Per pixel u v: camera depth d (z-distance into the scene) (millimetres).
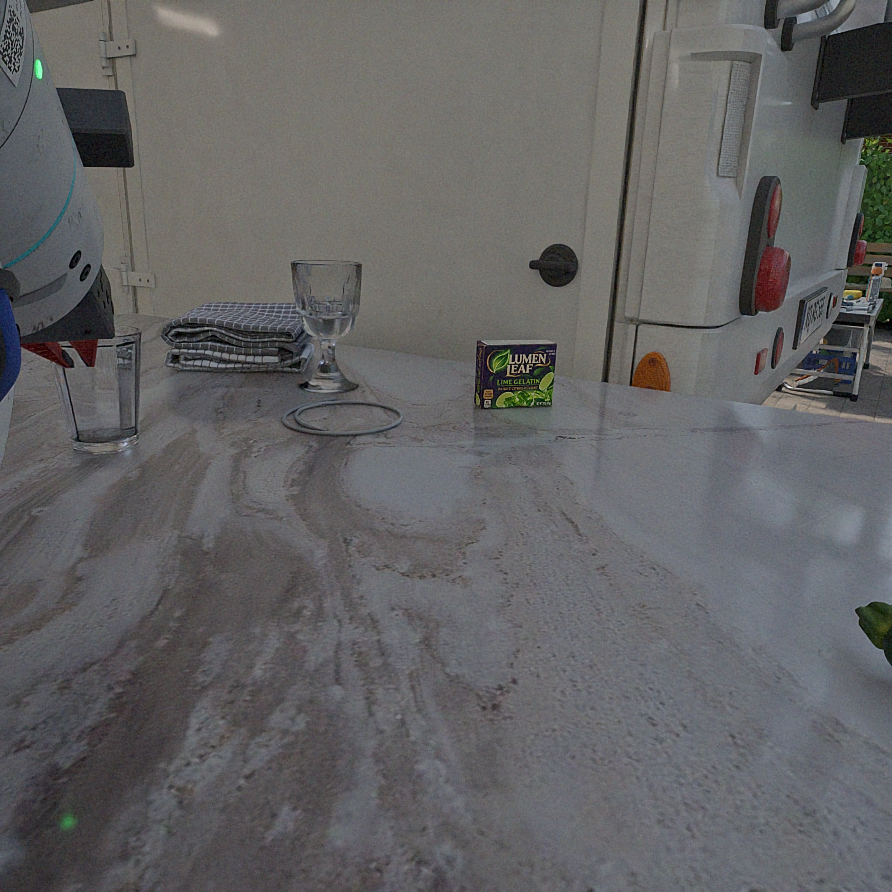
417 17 1087
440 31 1073
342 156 1218
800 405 4057
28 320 301
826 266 2415
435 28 1076
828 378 4382
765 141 989
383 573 426
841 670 348
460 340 1182
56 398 781
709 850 245
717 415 814
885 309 7442
